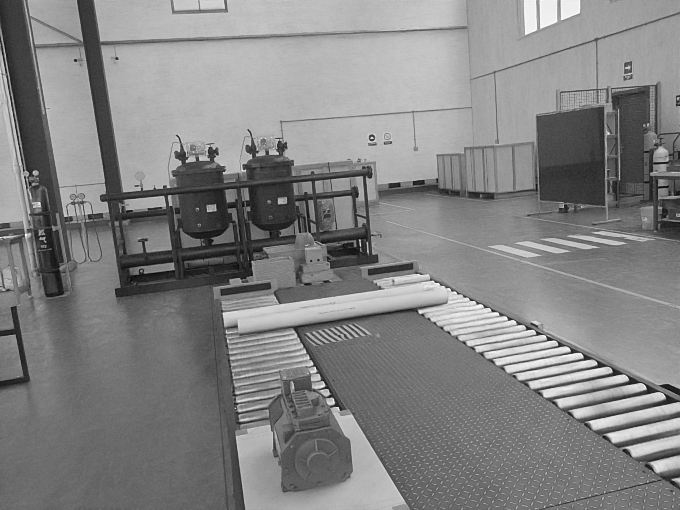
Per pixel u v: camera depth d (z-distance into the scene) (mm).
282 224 7288
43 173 8864
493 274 6245
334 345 3558
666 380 3278
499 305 5057
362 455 2183
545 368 2913
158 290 6899
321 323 4049
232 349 3661
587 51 12972
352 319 4079
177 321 5488
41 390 4003
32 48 8453
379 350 3398
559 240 7890
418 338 3548
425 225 10587
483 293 5504
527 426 2349
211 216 7048
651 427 2256
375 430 2430
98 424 3373
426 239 8990
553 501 1854
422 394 2742
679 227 8059
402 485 2017
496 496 1907
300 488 1929
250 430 2468
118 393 3822
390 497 1904
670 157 11059
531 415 2439
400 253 7992
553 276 5919
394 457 2204
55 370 4396
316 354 3426
